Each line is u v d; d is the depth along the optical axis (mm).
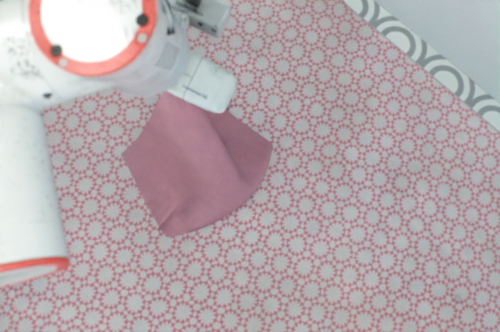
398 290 833
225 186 778
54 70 337
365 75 924
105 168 849
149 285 807
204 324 798
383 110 910
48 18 322
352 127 898
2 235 306
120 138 863
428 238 858
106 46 321
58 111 867
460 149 902
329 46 934
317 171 873
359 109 907
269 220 847
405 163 888
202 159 736
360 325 815
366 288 830
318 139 888
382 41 944
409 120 909
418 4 889
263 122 888
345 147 887
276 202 855
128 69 334
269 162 871
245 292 815
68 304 791
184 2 486
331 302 821
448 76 937
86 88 356
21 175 324
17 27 328
